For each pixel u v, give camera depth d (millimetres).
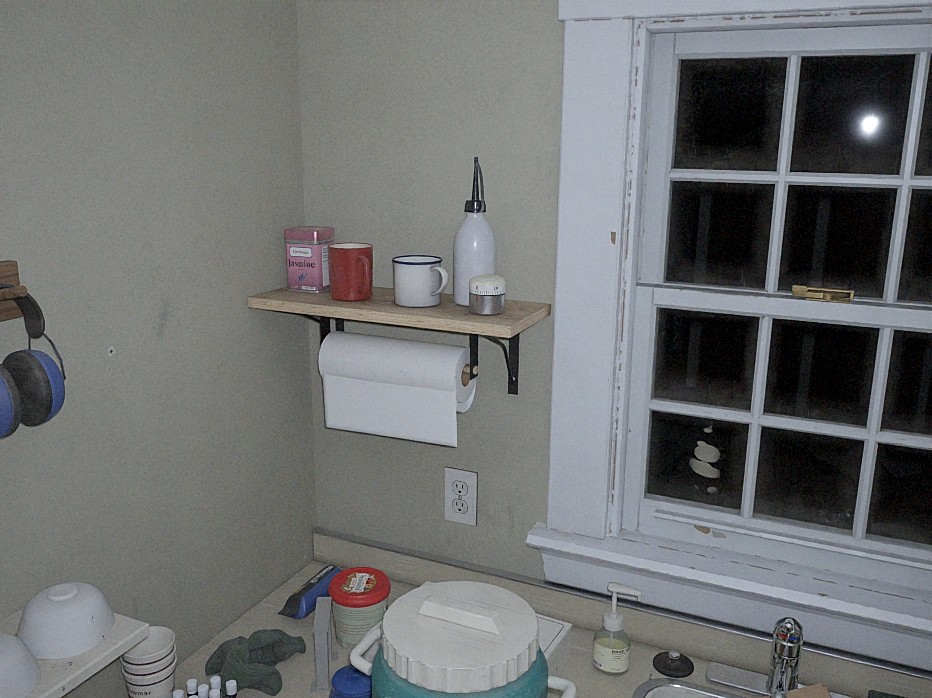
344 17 1548
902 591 1385
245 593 1644
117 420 1298
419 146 1544
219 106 1426
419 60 1506
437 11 1471
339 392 1561
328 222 1662
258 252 1563
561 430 1533
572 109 1392
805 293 1366
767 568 1454
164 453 1399
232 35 1435
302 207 1672
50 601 1089
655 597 1533
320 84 1600
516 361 1557
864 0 1184
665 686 1435
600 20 1342
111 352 1271
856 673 1404
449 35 1472
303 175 1662
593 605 1582
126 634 1118
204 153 1406
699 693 1419
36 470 1175
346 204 1636
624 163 1380
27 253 1124
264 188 1558
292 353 1697
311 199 1667
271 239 1594
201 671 1465
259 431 1627
